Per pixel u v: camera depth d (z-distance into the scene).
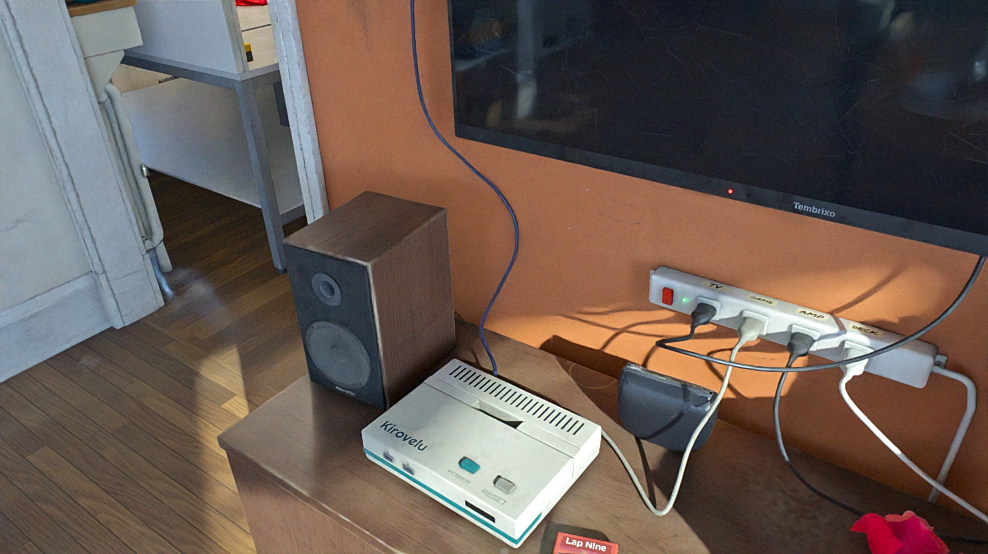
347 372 1.014
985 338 0.770
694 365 1.016
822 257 0.836
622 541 0.824
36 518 1.610
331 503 0.884
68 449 1.798
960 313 0.774
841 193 0.721
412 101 1.109
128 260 2.212
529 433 0.902
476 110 0.950
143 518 1.602
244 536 1.552
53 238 2.065
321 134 1.274
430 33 1.029
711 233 0.907
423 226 0.986
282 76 1.235
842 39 0.659
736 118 0.749
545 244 1.079
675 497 0.849
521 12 0.844
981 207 0.653
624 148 0.844
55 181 2.025
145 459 1.760
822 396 0.917
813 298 0.865
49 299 2.093
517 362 1.118
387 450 0.892
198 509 1.620
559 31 0.826
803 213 0.753
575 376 1.084
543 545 0.822
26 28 1.806
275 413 1.031
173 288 2.463
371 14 1.079
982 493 0.849
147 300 2.306
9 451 1.797
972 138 0.633
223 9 2.036
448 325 1.119
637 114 0.814
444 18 1.003
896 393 0.857
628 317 1.047
